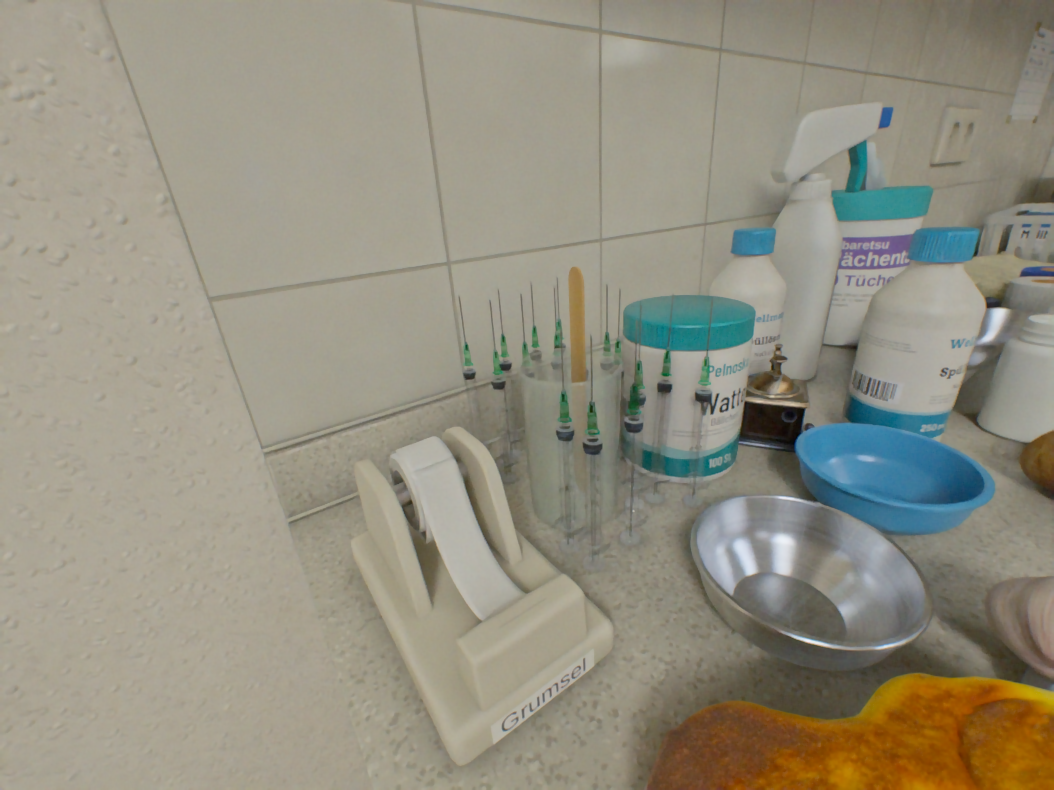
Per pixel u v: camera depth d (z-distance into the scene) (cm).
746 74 44.8
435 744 17.7
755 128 48.0
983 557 24.1
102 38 21.1
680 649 20.5
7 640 25.7
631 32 36.0
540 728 17.9
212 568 30.8
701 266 49.8
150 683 30.8
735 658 20.0
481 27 29.5
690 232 47.1
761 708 14.8
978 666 19.0
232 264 25.7
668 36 38.1
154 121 22.3
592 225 39.5
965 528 26.1
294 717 38.1
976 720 13.0
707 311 29.4
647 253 44.4
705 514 23.2
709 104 43.2
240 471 30.0
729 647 20.5
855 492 24.1
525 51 31.6
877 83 59.1
